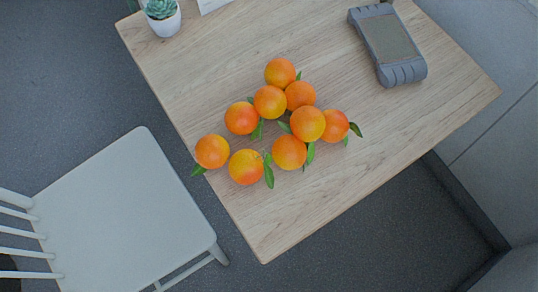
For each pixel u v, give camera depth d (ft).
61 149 5.295
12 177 5.124
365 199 4.926
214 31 3.004
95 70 5.855
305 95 2.500
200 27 3.025
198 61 2.883
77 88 5.724
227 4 3.126
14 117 5.540
